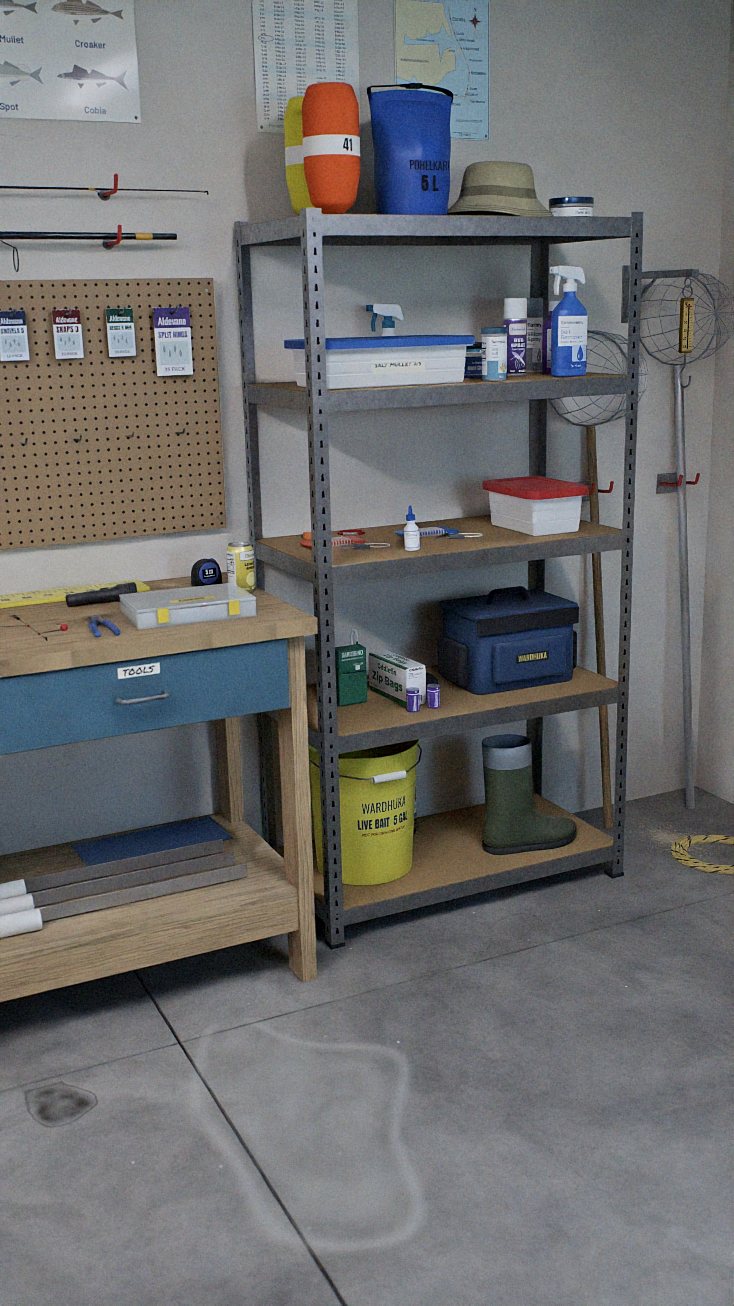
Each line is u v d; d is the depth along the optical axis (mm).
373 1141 2489
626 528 3342
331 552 2985
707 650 4119
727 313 3829
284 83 3137
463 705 3323
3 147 2897
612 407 3780
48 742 2647
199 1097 2641
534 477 3517
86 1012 2972
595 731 4029
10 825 3264
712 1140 2468
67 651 2611
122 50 2957
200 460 3239
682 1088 2633
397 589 3602
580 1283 2117
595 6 3461
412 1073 2706
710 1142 2463
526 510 3320
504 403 3617
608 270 3667
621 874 3605
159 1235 2249
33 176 2938
